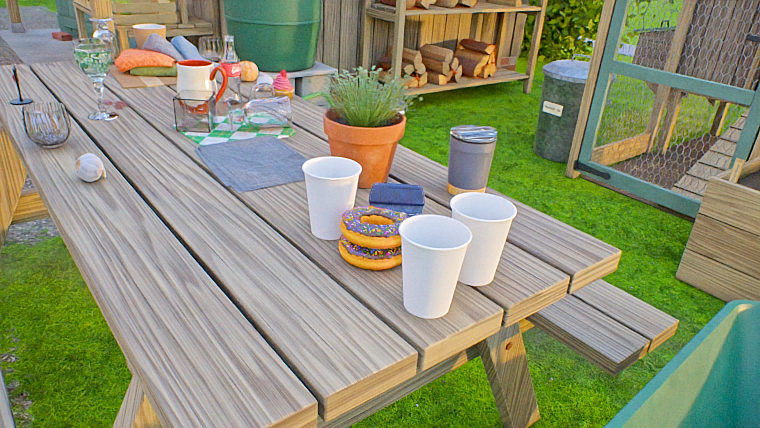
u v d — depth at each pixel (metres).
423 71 4.189
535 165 3.357
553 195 2.972
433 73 4.333
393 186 0.971
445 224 0.730
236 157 1.152
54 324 1.793
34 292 1.936
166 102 1.479
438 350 0.682
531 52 4.809
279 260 0.816
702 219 2.152
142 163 1.104
